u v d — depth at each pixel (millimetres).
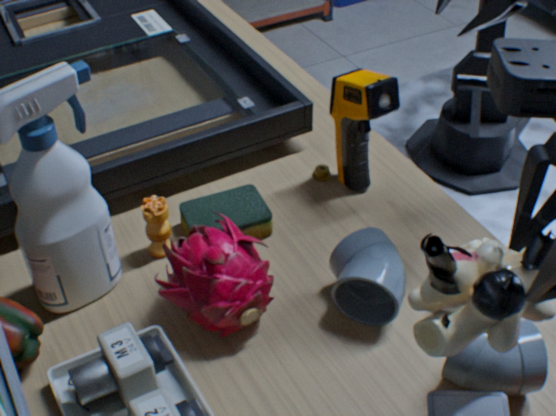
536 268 445
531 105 347
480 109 1045
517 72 338
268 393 619
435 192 838
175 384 621
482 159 1051
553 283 406
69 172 604
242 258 635
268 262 680
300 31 3097
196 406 561
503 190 1049
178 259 644
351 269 653
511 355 571
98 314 690
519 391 578
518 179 1061
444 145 1072
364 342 663
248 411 604
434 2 3360
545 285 411
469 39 3053
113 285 712
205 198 782
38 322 622
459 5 3339
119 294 712
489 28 993
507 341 428
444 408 462
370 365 642
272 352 655
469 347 580
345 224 795
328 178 856
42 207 604
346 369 639
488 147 1037
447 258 420
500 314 410
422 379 628
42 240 620
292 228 790
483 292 414
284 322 684
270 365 643
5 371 350
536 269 445
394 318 656
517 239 471
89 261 667
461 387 620
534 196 450
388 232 784
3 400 340
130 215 808
